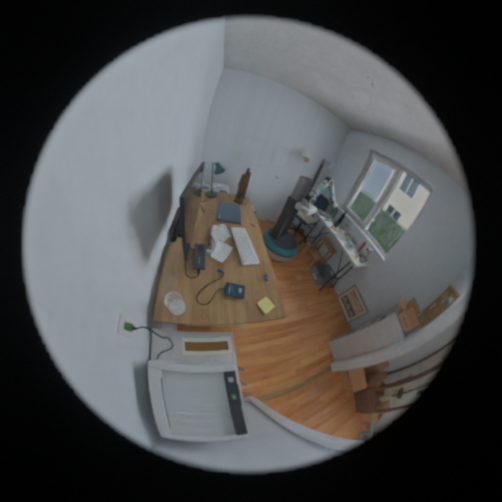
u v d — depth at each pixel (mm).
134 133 219
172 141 545
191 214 566
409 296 693
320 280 1784
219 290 677
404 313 495
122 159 221
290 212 1631
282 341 1169
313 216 2513
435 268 398
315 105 1170
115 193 239
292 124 1453
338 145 1681
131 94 98
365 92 328
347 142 1547
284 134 1578
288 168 2020
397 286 895
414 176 619
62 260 73
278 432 172
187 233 515
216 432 130
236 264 833
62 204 63
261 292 738
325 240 2041
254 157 1827
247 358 976
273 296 739
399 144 637
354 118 966
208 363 396
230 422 181
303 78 638
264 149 1746
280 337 1199
